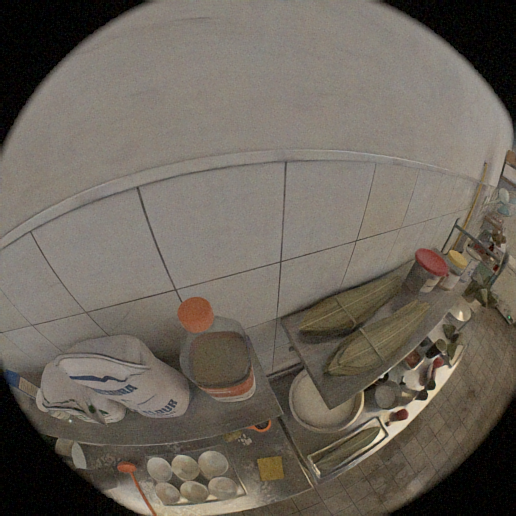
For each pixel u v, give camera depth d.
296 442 0.607
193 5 0.071
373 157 0.291
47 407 0.116
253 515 0.542
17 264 0.144
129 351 0.187
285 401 0.773
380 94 0.216
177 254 0.278
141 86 0.126
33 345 0.227
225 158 0.216
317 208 0.326
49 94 0.065
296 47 0.145
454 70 0.174
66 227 0.174
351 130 0.250
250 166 0.240
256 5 0.090
